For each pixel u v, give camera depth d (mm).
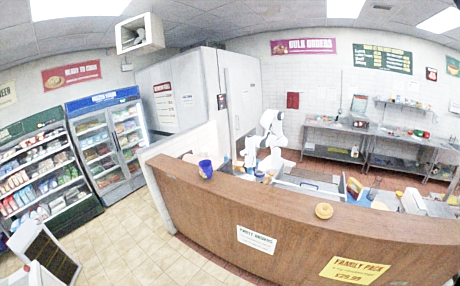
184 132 1851
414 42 1168
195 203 1236
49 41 1130
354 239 530
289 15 2095
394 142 2201
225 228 1127
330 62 2611
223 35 3373
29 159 1281
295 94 3280
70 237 1555
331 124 2774
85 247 1465
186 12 1904
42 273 435
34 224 798
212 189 957
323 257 676
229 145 2898
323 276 718
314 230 664
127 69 2921
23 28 532
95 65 2357
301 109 3421
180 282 1228
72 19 1014
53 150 1631
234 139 2828
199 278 1279
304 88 3194
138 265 1380
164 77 2574
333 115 2999
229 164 1438
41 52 1238
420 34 919
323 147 3255
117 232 1834
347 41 2191
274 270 996
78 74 2112
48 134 1566
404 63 1528
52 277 520
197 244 1713
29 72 1262
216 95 2363
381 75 1998
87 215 1931
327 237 627
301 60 2979
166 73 2507
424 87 1354
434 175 1289
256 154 3882
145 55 3267
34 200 1280
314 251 704
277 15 2149
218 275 1306
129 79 3092
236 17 2297
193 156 1604
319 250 680
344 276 609
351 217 562
